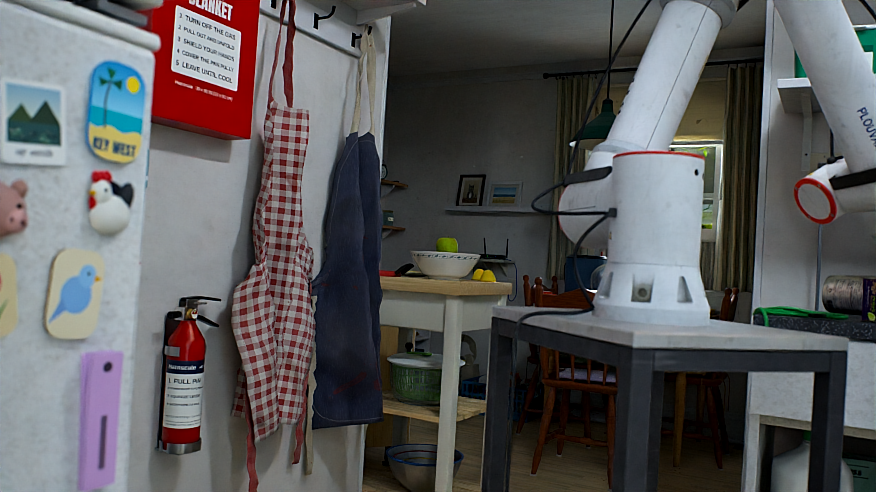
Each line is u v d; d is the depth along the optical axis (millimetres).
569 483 3252
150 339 1612
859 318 1308
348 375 2104
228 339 1821
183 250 1683
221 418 1812
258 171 1888
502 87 5096
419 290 2317
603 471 3481
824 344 811
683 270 892
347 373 2105
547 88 4932
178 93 1550
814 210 1125
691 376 3721
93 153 572
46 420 548
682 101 1067
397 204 5476
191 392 1604
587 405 3948
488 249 5095
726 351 768
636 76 1092
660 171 892
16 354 525
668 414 4438
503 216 5050
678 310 873
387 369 3316
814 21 969
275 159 1816
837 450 819
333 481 2234
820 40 973
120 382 590
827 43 971
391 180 5512
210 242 1755
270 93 1823
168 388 1600
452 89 5290
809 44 984
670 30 1075
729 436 4263
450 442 2266
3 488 520
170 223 1647
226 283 1807
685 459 3798
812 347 805
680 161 891
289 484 2052
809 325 1192
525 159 4989
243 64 1714
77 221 564
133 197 602
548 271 4746
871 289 1196
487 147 5133
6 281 512
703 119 4343
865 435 1164
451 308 2274
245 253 1861
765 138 1695
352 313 2101
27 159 523
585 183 1059
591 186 1026
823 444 818
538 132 4951
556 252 4736
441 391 2279
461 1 3873
